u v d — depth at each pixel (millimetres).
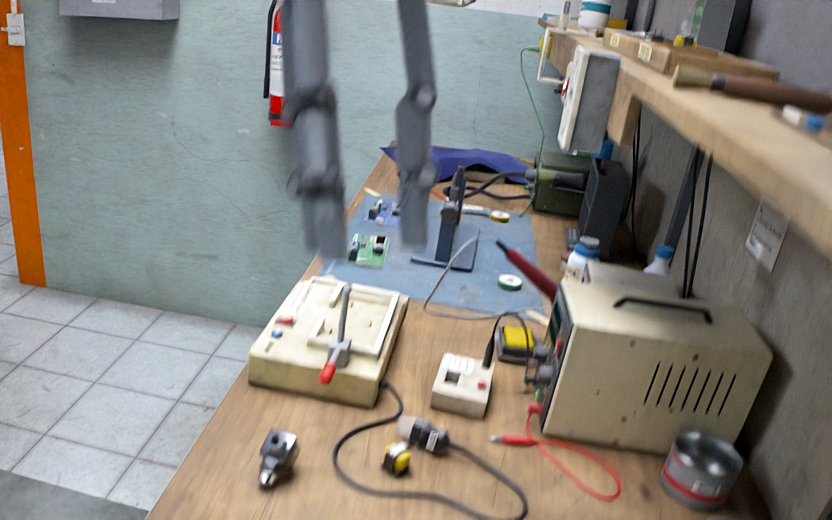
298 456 761
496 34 2056
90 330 2661
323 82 310
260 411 833
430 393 893
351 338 910
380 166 1900
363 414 841
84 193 2696
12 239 3437
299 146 382
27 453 1982
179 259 2722
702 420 760
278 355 858
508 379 936
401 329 1046
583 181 1524
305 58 307
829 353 645
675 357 733
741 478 763
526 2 1991
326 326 935
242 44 2271
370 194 1649
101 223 2739
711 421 758
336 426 816
